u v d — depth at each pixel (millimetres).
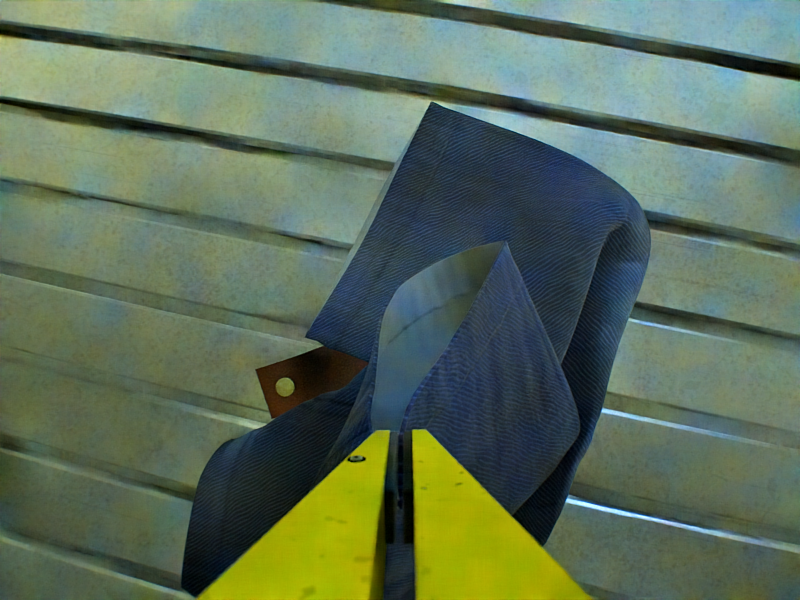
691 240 265
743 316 260
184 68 296
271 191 285
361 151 283
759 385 256
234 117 291
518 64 280
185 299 284
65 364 299
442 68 283
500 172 271
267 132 288
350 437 137
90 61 301
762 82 269
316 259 280
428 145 277
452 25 285
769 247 273
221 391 278
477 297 170
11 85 304
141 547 274
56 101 301
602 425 261
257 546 67
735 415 256
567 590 56
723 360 259
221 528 261
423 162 276
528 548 66
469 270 230
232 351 279
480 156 274
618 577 254
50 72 303
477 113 280
